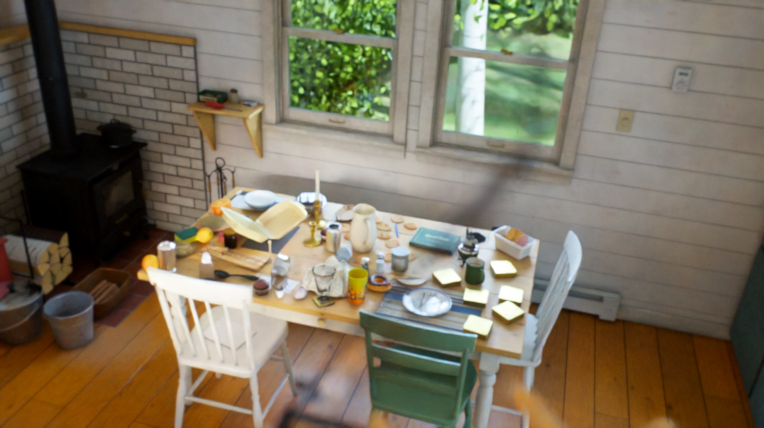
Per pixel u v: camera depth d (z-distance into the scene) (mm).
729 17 3222
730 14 3216
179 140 4313
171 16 3985
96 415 3141
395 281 2885
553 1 323
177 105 4205
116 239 4148
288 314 2804
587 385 3516
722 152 3497
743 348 3557
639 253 3855
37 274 3756
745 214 3603
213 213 3332
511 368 3601
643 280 3923
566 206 3849
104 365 3443
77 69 4286
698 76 3371
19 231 3934
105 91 4311
